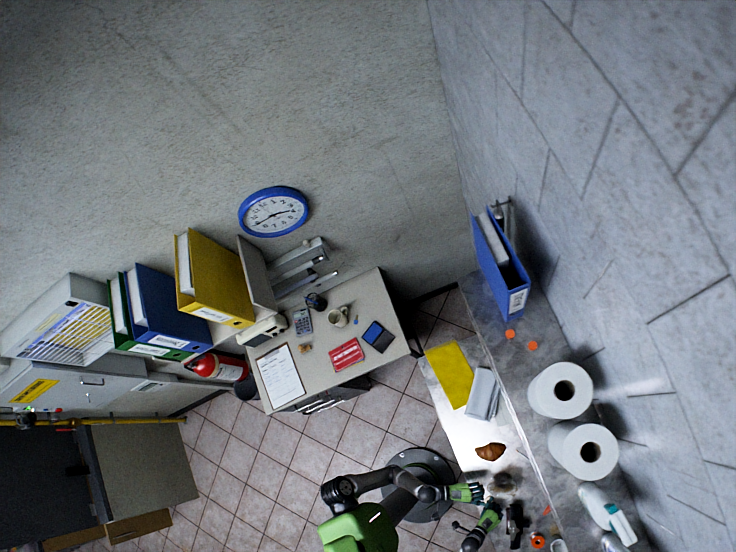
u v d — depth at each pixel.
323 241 1.499
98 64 0.506
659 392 0.521
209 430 2.802
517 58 0.462
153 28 0.507
